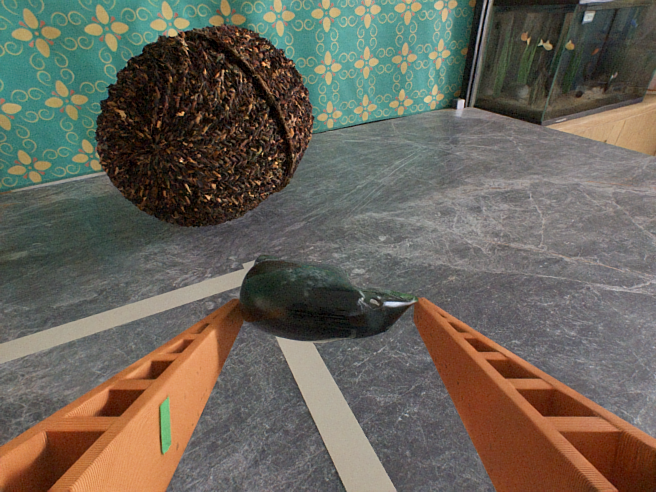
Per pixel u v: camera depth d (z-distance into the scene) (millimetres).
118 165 289
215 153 287
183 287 307
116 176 294
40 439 58
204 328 111
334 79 621
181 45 294
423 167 498
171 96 277
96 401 70
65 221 419
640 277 288
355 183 466
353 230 370
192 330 105
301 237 364
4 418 214
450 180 458
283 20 542
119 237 382
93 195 477
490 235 349
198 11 494
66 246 373
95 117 506
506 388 70
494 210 389
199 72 284
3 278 332
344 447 189
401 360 234
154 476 69
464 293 283
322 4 551
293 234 369
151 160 278
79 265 343
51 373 239
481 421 79
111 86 290
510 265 309
